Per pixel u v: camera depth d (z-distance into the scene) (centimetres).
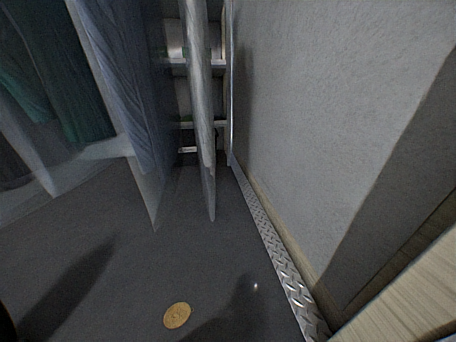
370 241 23.3
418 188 17.4
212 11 85.6
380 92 20.3
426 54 15.9
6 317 26.4
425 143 16.6
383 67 19.7
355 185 24.9
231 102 122.2
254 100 68.5
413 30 16.7
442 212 15.9
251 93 71.7
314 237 36.2
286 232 50.3
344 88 25.3
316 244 35.8
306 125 35.4
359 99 23.1
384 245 21.5
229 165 108.5
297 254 44.8
